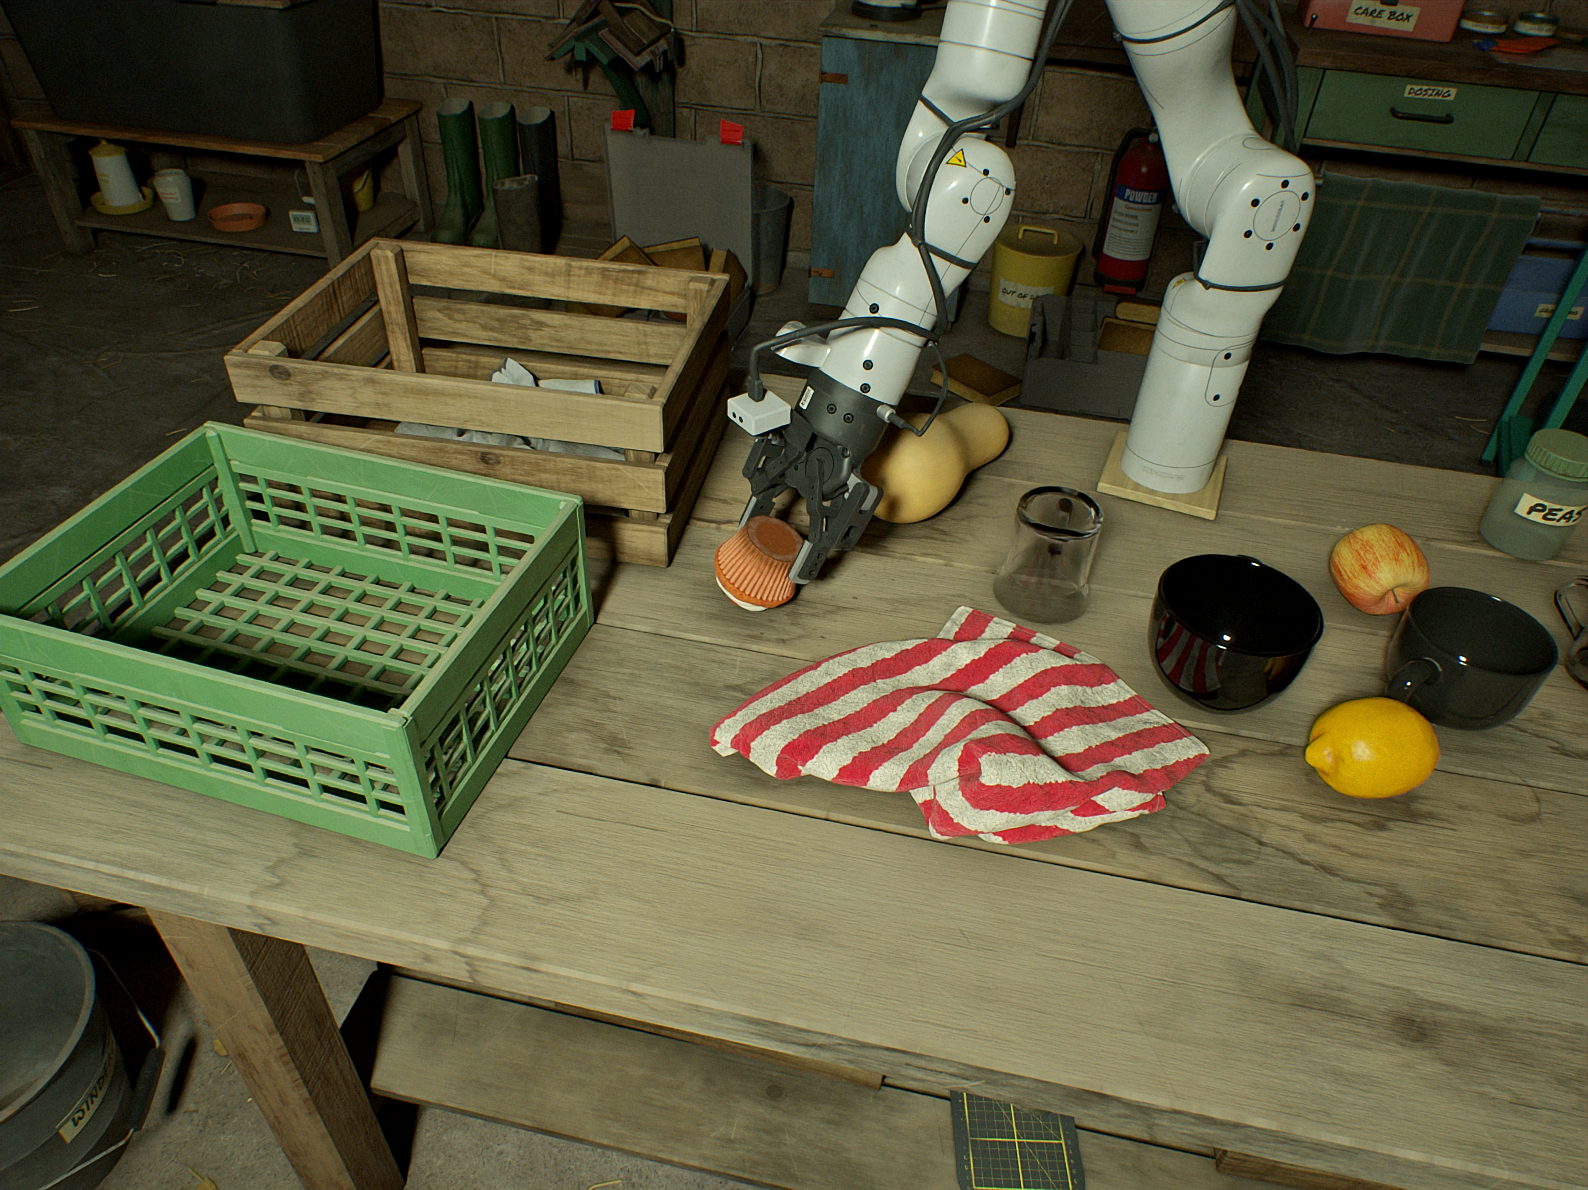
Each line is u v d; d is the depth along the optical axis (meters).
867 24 2.719
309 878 0.710
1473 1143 0.607
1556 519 1.019
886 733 0.793
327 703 0.655
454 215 3.378
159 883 0.704
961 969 0.680
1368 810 0.796
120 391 2.712
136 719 0.725
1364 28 2.522
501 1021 1.226
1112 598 0.979
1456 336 2.614
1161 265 3.277
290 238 3.253
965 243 0.804
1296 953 0.699
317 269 3.339
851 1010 0.655
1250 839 0.771
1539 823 0.794
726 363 1.132
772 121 3.253
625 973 0.667
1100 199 3.196
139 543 2.235
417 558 0.925
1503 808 0.804
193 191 3.524
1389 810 0.797
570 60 3.264
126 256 3.355
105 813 0.743
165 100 3.012
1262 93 2.780
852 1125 1.153
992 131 0.796
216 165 3.721
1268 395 2.973
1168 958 0.692
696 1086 1.179
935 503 1.007
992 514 1.076
